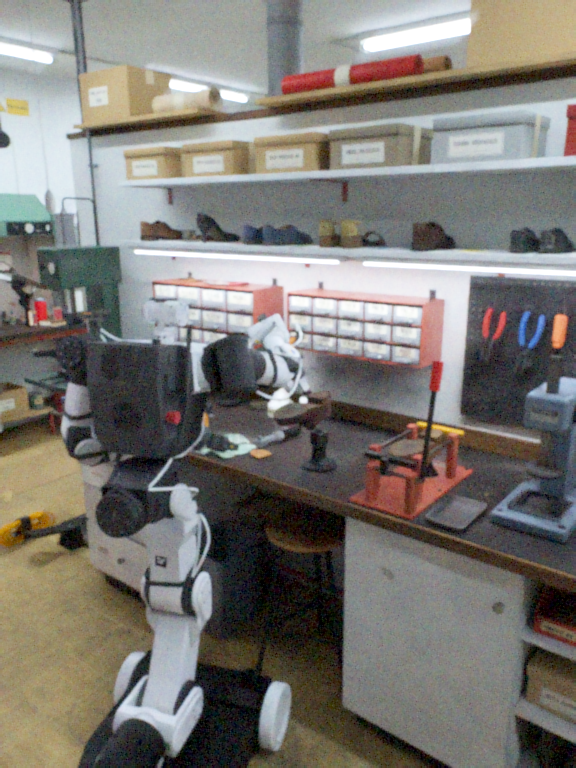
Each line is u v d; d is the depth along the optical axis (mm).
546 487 1886
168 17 3540
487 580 1729
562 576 1542
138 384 1552
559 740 1856
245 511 3041
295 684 2418
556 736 1855
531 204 2062
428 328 2239
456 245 2244
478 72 1983
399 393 2514
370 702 2091
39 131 5123
